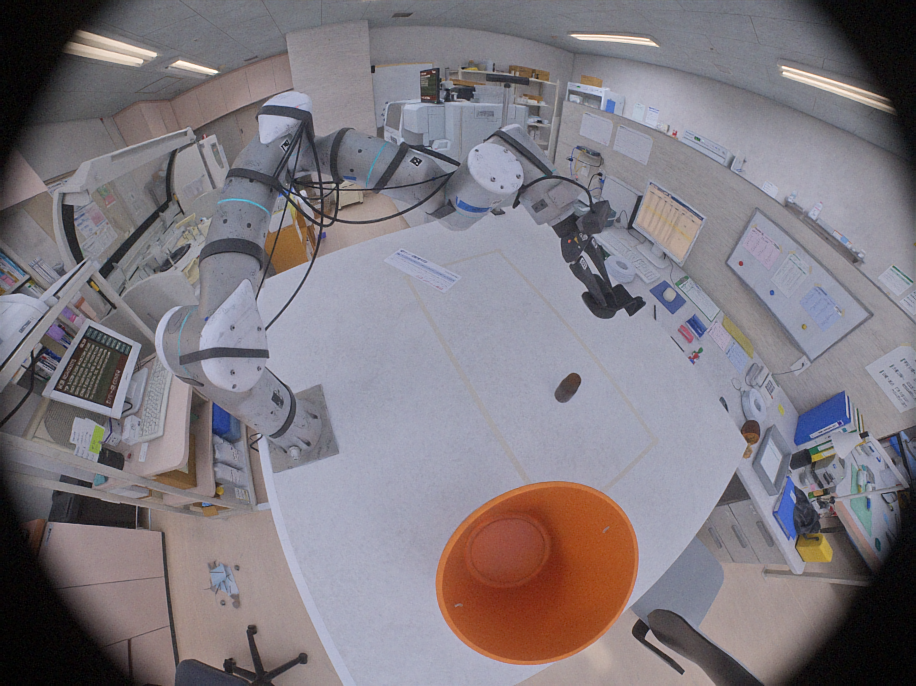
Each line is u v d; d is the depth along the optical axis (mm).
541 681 462
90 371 326
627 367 702
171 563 565
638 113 2658
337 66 1834
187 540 712
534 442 579
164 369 618
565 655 127
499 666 228
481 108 1530
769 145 1175
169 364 230
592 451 555
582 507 308
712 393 621
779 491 392
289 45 1352
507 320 810
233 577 674
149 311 682
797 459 432
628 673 397
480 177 364
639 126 1114
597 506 280
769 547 333
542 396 654
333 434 571
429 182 446
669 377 673
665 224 1140
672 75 1763
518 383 679
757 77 718
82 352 311
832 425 342
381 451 560
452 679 208
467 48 2483
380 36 1952
